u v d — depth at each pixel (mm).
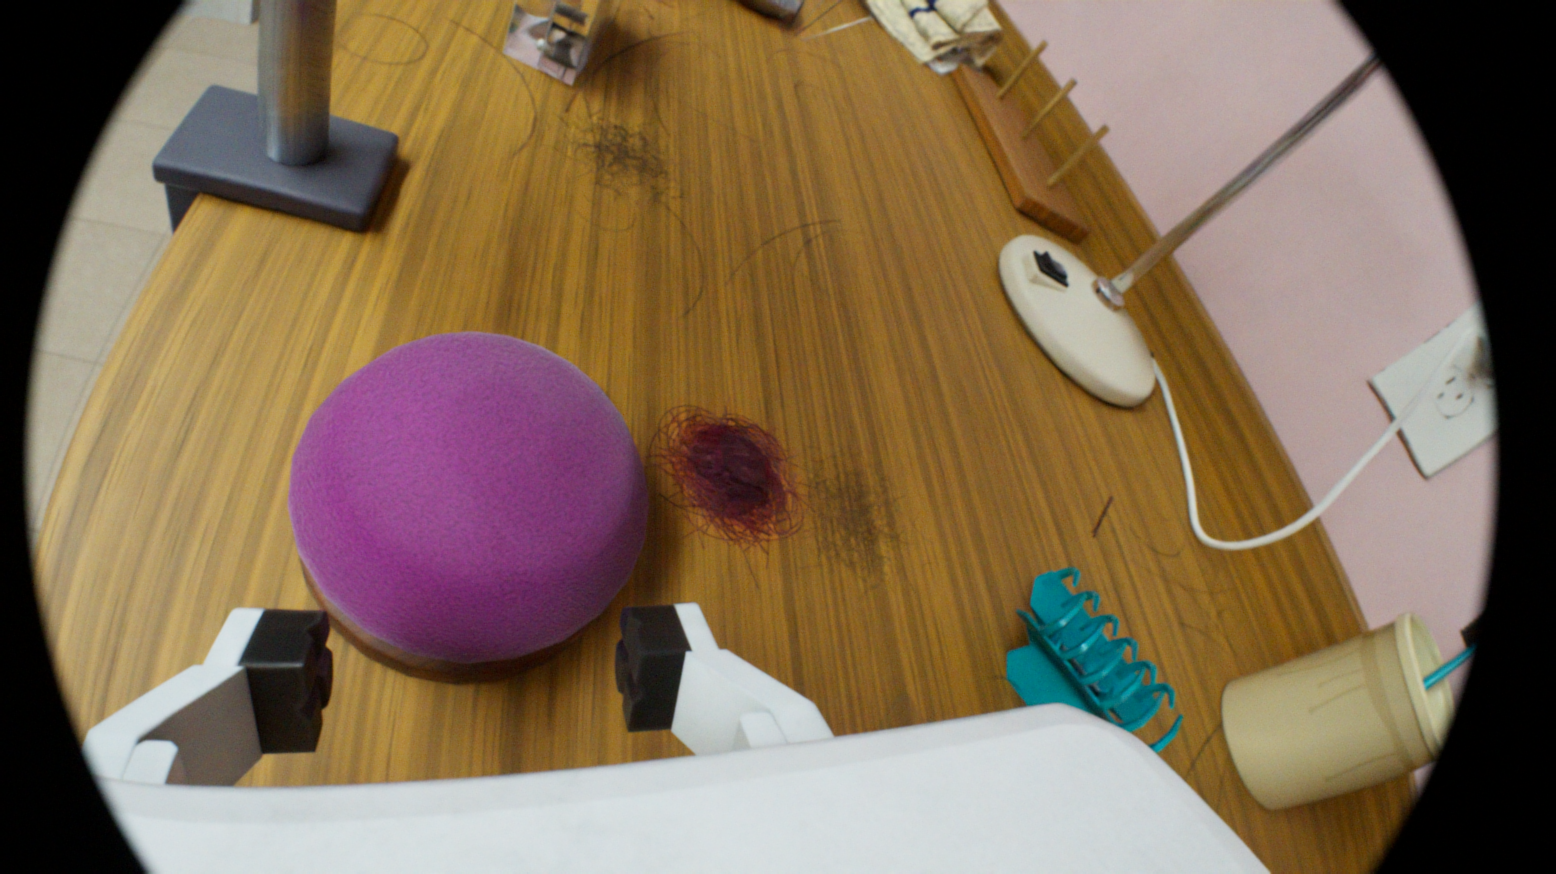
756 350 300
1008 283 457
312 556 140
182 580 148
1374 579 383
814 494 272
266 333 191
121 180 1023
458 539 138
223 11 1312
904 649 254
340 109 251
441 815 62
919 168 509
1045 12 755
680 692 113
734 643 219
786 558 248
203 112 204
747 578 235
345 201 217
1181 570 396
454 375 153
